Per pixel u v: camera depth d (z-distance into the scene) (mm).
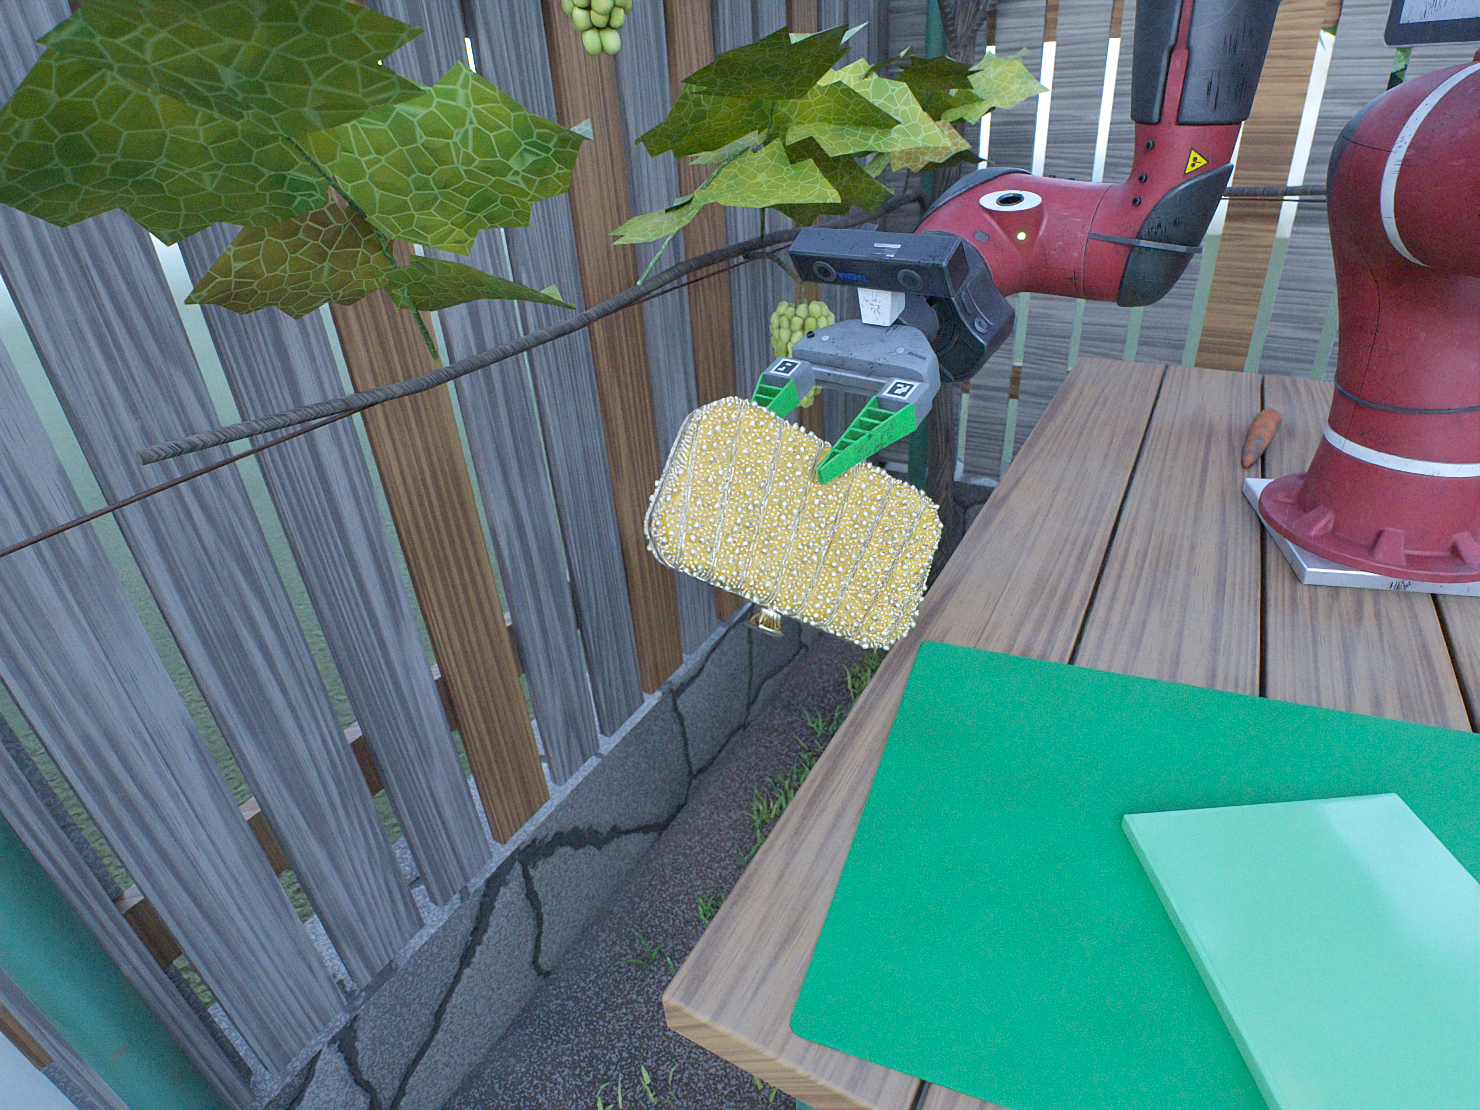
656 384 1152
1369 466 663
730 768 1563
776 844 477
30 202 330
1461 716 528
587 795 1196
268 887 751
